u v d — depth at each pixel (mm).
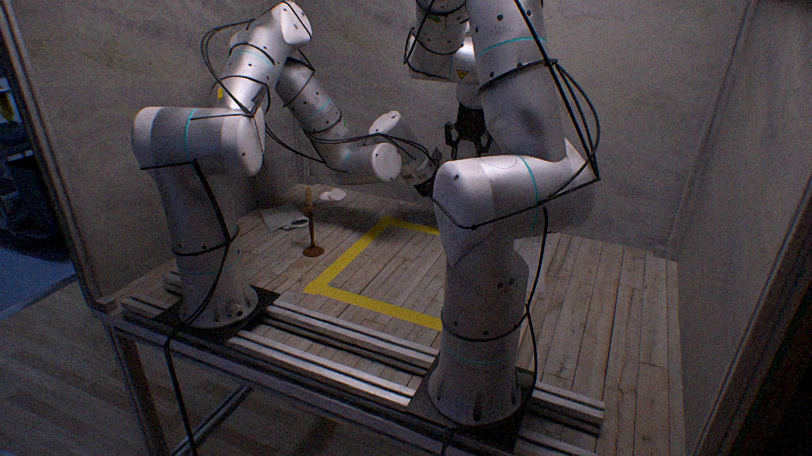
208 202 910
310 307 1146
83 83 1019
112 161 1113
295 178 1763
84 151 1050
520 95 668
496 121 691
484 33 689
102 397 1917
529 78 668
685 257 1224
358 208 1613
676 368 987
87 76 1023
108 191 1119
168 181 876
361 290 1209
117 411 1858
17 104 917
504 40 673
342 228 1490
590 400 859
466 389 787
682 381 953
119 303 1150
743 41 1084
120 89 1095
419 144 1257
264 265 1302
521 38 669
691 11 1124
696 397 825
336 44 1525
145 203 1215
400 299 1178
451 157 1385
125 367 1210
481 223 632
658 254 1361
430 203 1629
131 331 1101
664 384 949
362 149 1293
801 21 716
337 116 1277
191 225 913
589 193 673
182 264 962
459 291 717
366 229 1486
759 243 679
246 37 1020
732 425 594
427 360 940
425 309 1145
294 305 1086
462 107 1267
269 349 971
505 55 673
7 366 2055
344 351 1018
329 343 1033
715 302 841
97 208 1103
